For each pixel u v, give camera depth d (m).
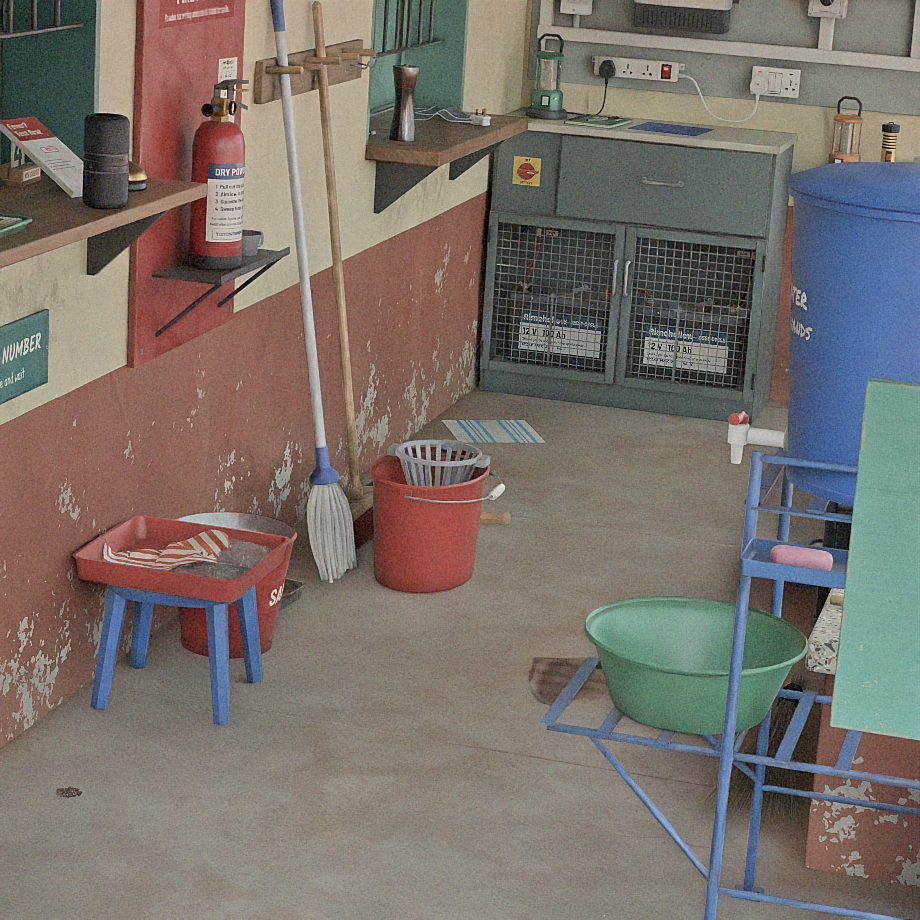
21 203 4.124
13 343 4.205
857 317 3.320
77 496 4.592
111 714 4.602
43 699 4.559
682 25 7.197
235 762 4.409
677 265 7.487
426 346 6.835
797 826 4.278
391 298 6.439
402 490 5.342
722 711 3.568
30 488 4.381
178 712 4.634
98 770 4.332
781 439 3.552
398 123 6.151
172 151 4.774
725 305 7.474
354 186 6.002
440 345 6.978
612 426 7.062
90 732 4.506
